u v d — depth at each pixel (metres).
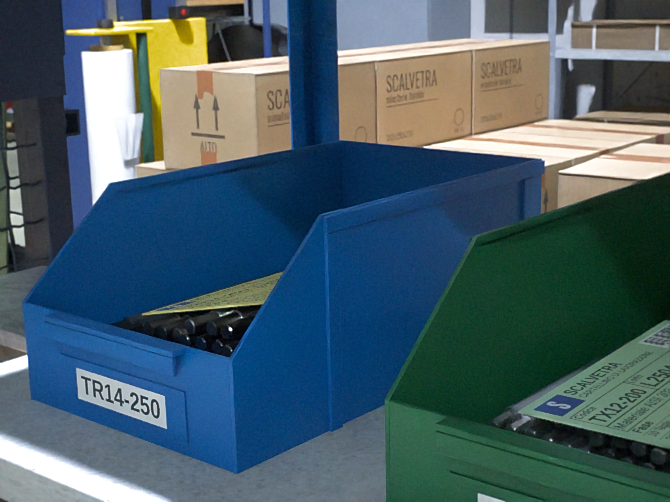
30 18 1.417
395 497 0.611
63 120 1.481
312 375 0.729
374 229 0.758
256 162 0.960
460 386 0.653
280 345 0.702
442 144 2.804
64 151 1.489
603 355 0.768
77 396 0.779
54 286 0.820
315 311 0.723
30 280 1.351
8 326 1.171
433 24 5.430
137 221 0.871
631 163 1.556
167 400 0.716
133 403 0.739
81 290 0.839
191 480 0.681
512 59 3.042
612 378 0.690
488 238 0.654
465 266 0.640
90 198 3.417
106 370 0.752
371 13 5.591
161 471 0.695
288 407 0.716
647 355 0.730
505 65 3.018
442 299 0.628
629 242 0.797
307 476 0.683
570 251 0.732
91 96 3.087
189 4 5.919
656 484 0.496
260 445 0.700
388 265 0.775
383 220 0.764
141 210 0.872
